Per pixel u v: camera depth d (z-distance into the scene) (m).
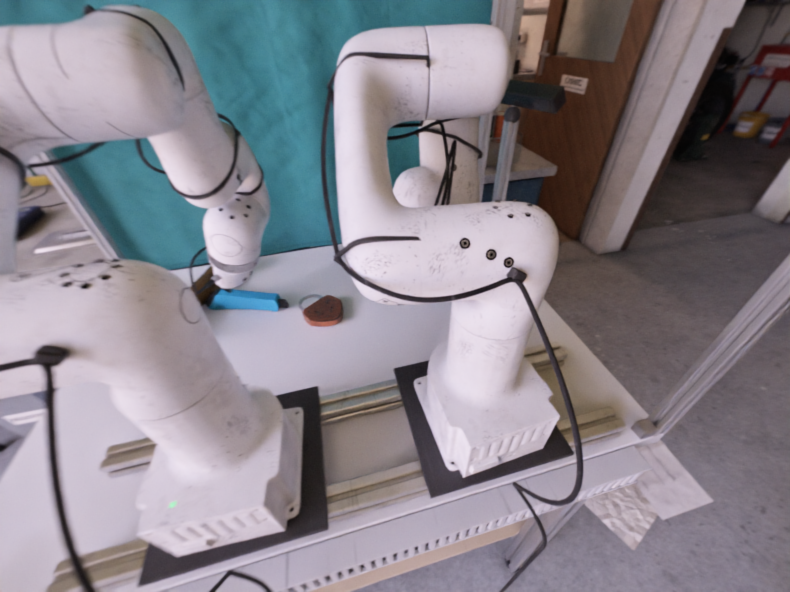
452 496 0.388
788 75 3.510
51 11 0.481
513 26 1.320
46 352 0.184
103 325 0.195
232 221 0.463
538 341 0.566
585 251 2.286
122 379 0.214
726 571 0.976
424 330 0.594
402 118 0.335
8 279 0.199
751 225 2.480
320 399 0.458
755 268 2.080
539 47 2.574
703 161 3.517
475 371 0.330
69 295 0.193
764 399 1.394
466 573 0.992
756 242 2.303
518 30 1.331
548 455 0.385
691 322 1.744
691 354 1.585
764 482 1.154
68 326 0.190
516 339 0.298
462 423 0.339
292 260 0.781
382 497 0.363
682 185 3.068
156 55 0.261
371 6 0.564
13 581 0.341
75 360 0.197
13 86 0.233
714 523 1.067
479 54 0.301
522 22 2.726
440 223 0.241
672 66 1.575
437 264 0.237
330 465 0.419
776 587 0.946
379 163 0.265
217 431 0.283
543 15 2.472
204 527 0.290
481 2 0.600
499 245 0.238
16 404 1.127
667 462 1.214
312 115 0.642
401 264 0.236
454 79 0.307
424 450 0.394
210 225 0.462
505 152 0.600
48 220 0.972
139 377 0.217
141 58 0.249
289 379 0.522
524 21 2.699
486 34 0.302
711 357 0.346
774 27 3.987
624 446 0.427
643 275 2.062
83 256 0.811
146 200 0.666
